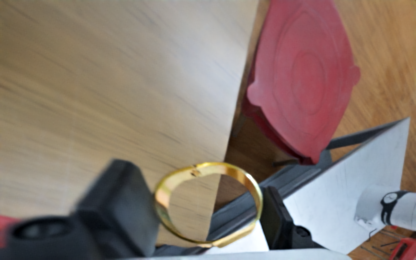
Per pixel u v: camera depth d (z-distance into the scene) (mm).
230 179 795
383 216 488
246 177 93
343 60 392
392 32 771
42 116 118
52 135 124
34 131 120
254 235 436
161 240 200
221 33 135
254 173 831
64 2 101
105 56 117
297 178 794
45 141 124
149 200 70
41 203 140
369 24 713
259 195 93
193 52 134
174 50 129
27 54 104
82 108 124
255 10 136
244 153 762
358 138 609
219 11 128
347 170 461
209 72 143
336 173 449
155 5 115
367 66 801
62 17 103
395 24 758
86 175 143
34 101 114
